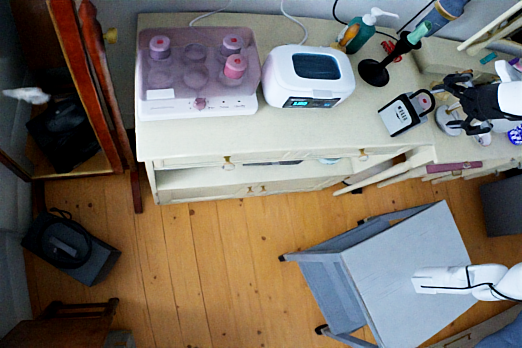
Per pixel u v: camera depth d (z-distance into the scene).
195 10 0.806
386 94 0.867
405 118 0.763
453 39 1.065
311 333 1.474
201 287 1.411
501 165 1.408
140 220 1.418
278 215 1.584
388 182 1.661
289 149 0.752
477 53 1.049
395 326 0.967
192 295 1.392
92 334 0.833
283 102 0.730
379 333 0.948
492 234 1.839
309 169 1.216
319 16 0.903
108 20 0.769
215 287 1.426
